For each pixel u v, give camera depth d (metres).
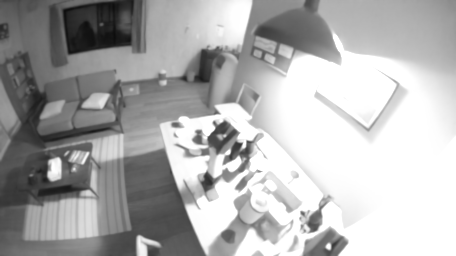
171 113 2.546
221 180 0.906
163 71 3.180
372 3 0.533
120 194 1.294
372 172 0.836
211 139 0.609
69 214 0.918
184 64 3.623
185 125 1.222
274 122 1.827
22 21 0.857
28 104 1.621
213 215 0.732
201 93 3.313
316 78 1.215
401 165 0.610
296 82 1.429
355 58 0.823
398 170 0.630
